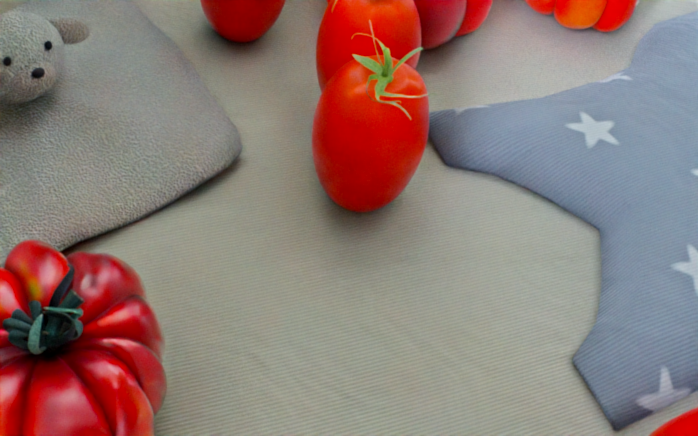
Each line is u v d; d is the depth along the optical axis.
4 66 0.384
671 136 0.465
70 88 0.436
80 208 0.396
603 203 0.437
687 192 0.437
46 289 0.306
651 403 0.370
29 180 0.398
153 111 0.442
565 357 0.388
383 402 0.362
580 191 0.442
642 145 0.458
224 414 0.348
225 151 0.432
